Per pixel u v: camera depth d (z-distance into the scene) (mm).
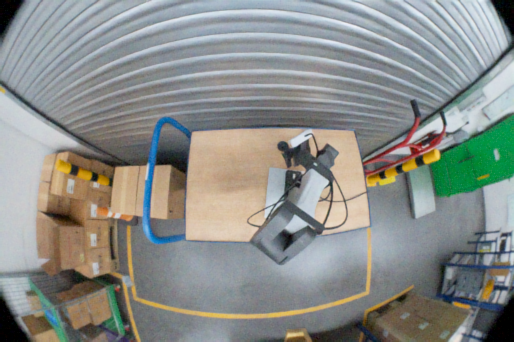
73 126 618
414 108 475
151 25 290
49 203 653
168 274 1220
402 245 1320
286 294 1209
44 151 756
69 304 404
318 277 1258
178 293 1166
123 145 1009
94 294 742
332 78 544
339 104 706
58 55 196
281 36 384
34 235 481
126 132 836
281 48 428
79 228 817
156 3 228
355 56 423
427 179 1471
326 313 1129
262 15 316
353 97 643
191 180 660
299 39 390
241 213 628
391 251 1308
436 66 324
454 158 1163
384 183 1513
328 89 612
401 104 632
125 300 1053
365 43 360
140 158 1315
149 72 456
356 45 377
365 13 258
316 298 1190
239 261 1301
